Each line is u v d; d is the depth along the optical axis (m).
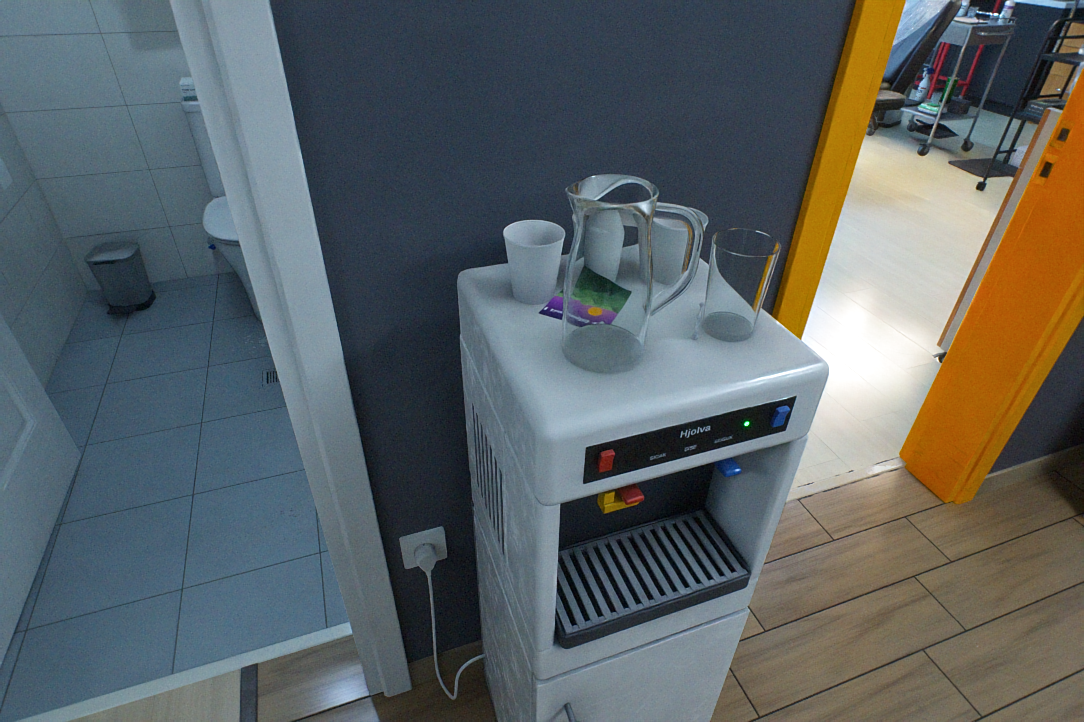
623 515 0.870
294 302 0.800
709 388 0.616
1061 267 1.455
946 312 2.784
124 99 2.438
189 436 2.041
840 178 1.001
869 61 0.898
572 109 0.802
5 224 2.175
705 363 0.647
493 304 0.734
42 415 1.768
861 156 4.564
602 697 0.900
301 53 0.665
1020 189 2.050
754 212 1.000
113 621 1.514
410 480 1.064
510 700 1.068
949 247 3.334
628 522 0.884
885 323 2.697
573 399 0.595
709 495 0.909
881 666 1.465
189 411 2.140
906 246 3.333
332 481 0.987
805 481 1.936
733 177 0.948
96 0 2.247
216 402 2.182
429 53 0.708
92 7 2.254
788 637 1.517
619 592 0.832
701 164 0.915
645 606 0.787
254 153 0.688
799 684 1.425
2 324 1.651
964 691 1.420
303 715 1.349
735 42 0.828
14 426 1.629
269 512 1.794
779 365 0.647
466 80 0.738
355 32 0.672
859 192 3.969
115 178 2.573
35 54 2.272
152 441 2.018
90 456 1.958
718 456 0.669
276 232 0.743
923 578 1.661
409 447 1.023
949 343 2.397
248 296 2.541
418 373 0.947
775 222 1.027
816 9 0.842
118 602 1.555
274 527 1.752
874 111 3.559
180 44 2.402
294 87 0.680
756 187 0.973
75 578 1.608
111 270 2.526
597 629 0.765
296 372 0.874
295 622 1.522
